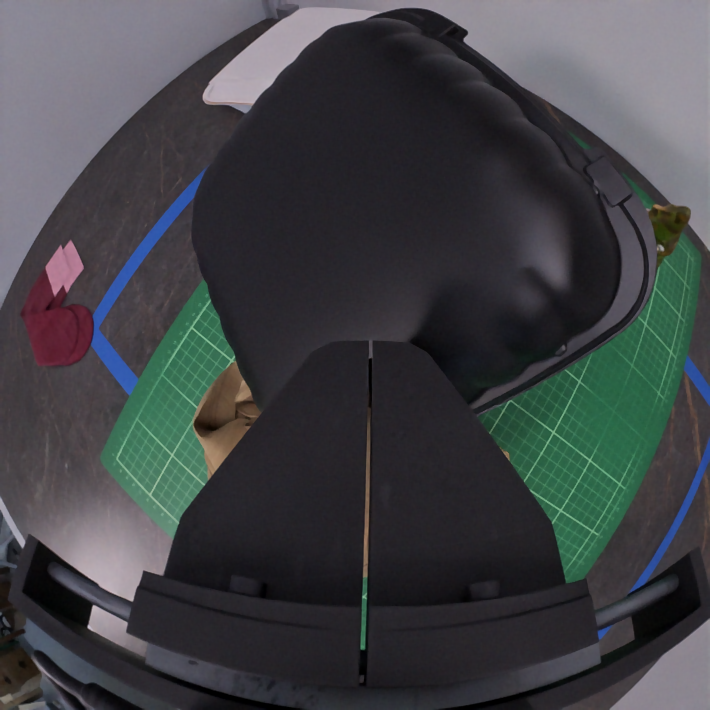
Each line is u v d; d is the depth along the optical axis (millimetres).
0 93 111
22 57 100
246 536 53
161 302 289
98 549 254
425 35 114
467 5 234
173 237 299
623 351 257
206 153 315
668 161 236
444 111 102
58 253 307
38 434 277
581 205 89
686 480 232
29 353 293
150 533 256
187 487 259
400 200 118
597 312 100
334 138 129
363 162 123
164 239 299
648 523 230
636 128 240
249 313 173
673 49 99
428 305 119
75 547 254
